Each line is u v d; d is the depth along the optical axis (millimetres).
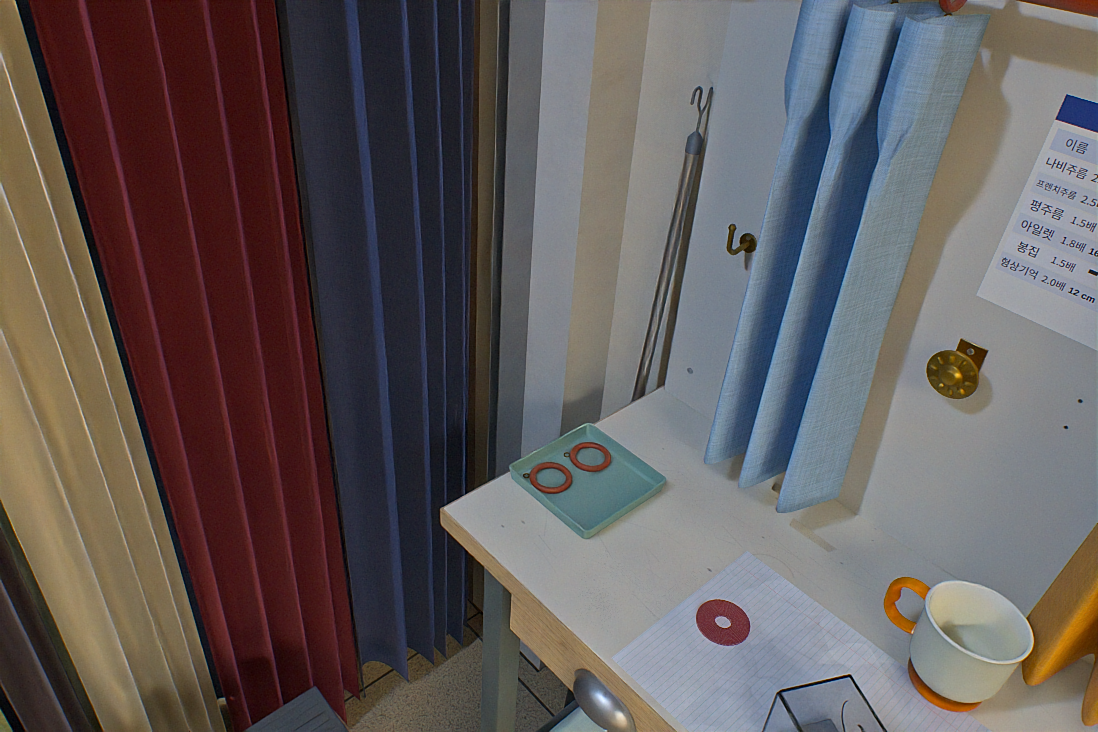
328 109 1105
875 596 978
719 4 1026
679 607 949
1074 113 743
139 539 1214
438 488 1560
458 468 1568
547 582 968
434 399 1447
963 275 870
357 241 1203
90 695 1266
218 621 1355
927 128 770
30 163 859
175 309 1103
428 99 1142
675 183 1181
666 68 1121
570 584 968
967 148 822
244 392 1217
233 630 1480
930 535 1014
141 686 1390
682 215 1152
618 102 1149
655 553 1014
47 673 1198
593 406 1475
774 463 1039
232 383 1218
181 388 1179
